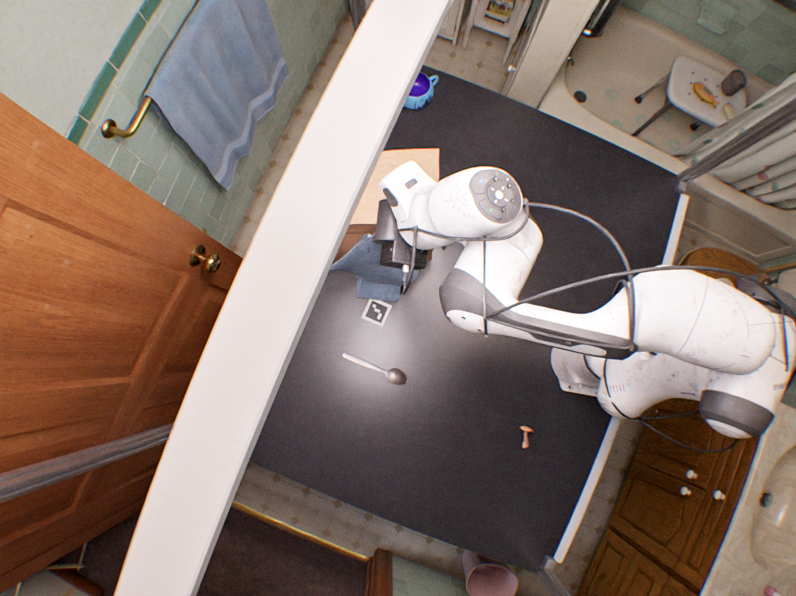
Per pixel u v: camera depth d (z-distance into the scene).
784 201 1.684
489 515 1.156
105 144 1.060
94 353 0.889
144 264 0.936
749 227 1.847
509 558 1.142
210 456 0.189
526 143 1.266
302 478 1.167
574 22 1.203
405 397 1.190
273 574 1.939
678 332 0.482
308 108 2.178
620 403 0.817
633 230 1.239
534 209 1.245
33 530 0.898
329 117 0.206
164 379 1.287
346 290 1.221
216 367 0.193
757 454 1.184
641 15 1.824
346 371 1.198
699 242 2.104
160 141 1.282
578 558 1.942
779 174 1.470
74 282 0.735
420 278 1.224
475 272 0.563
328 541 1.957
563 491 1.161
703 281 0.483
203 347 1.467
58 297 0.710
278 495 1.979
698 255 1.646
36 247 0.612
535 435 1.178
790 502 1.255
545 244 1.234
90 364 0.891
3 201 0.514
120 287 0.878
